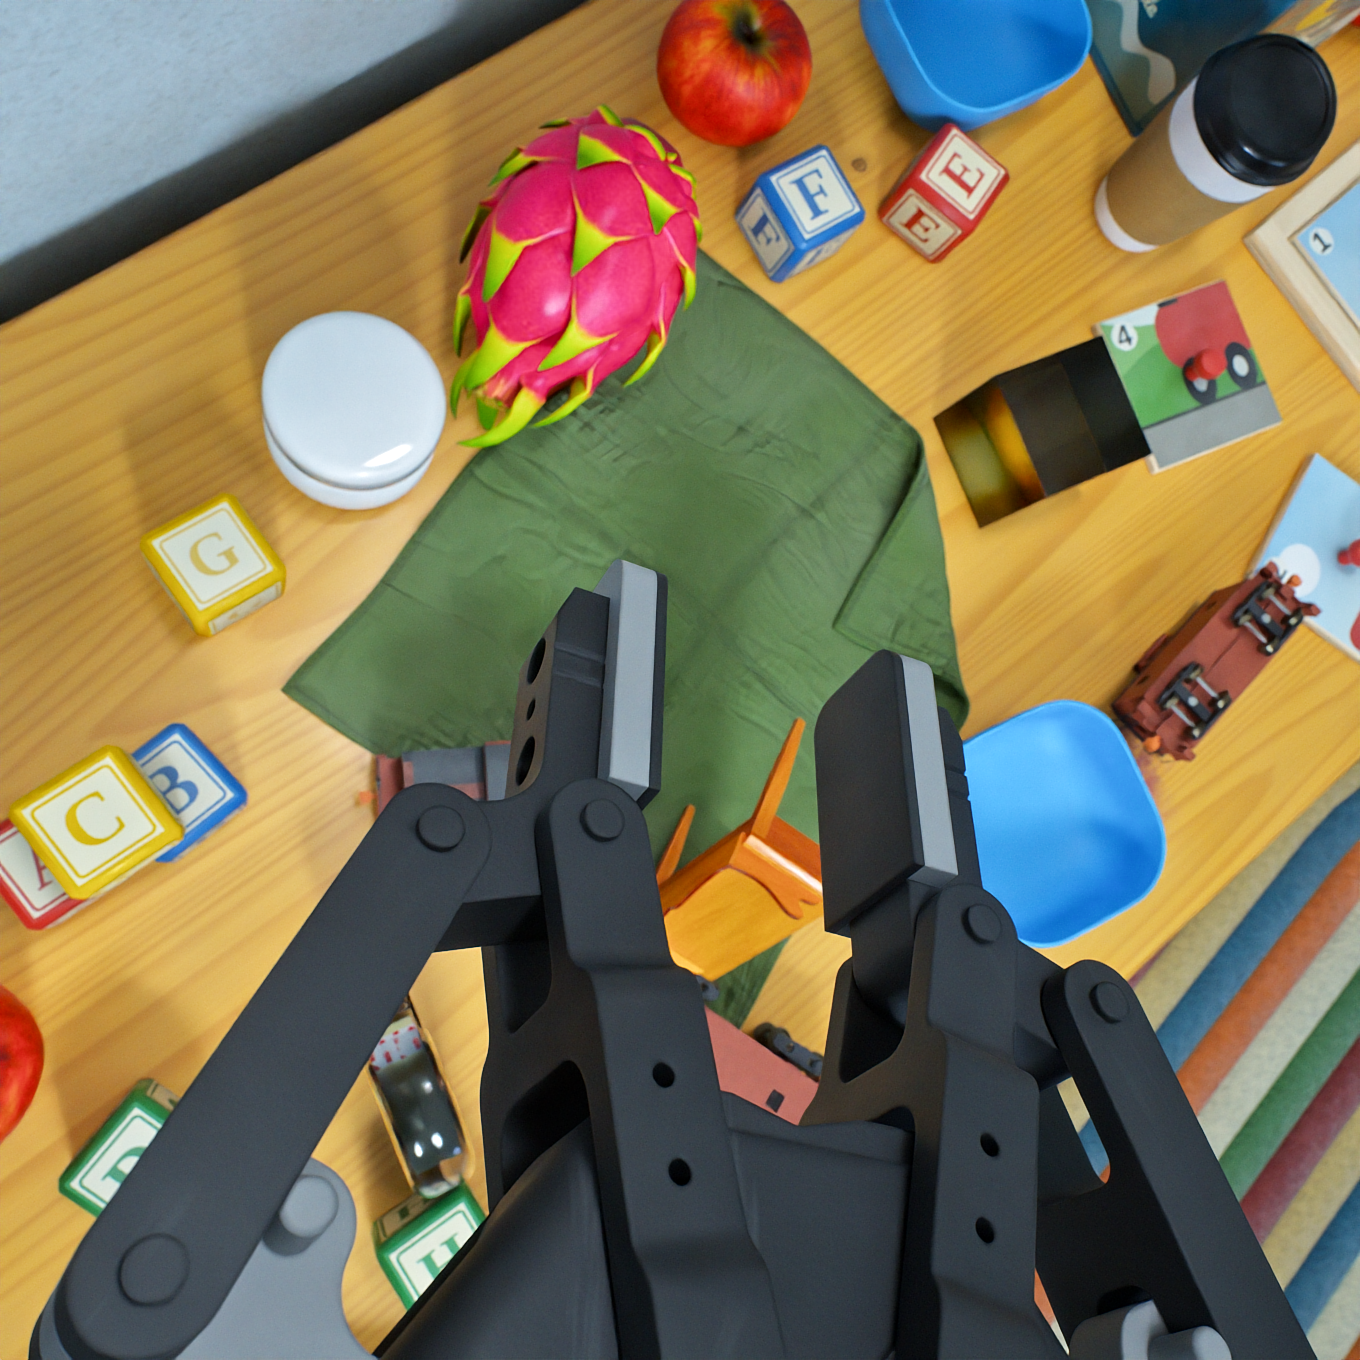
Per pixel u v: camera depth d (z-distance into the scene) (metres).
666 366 0.622
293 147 0.647
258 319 0.574
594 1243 0.125
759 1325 0.119
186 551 0.516
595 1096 0.130
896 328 0.659
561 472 0.602
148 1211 0.110
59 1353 0.110
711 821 0.601
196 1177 0.113
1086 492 0.677
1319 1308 1.240
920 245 0.659
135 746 0.540
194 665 0.550
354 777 0.562
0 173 0.517
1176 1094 0.167
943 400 0.661
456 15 0.638
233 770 0.549
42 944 0.523
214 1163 0.114
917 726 0.184
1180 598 0.685
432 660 0.576
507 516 0.592
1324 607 0.699
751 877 0.479
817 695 0.623
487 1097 0.155
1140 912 0.657
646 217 0.532
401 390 0.529
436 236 0.600
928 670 0.192
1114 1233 0.162
